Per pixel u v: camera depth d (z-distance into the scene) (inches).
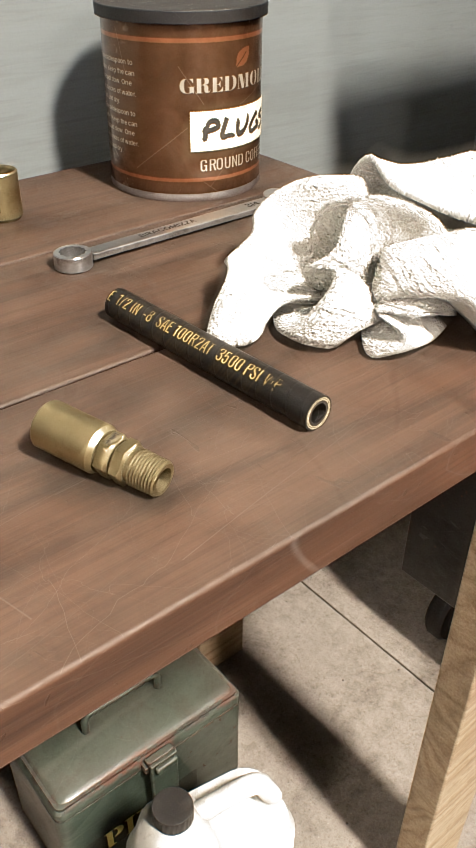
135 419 18.24
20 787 41.02
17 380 19.58
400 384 19.60
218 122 28.86
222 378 19.24
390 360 20.56
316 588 57.82
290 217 24.50
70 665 12.60
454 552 46.23
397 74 45.17
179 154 29.21
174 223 27.47
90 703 13.28
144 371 19.99
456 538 45.68
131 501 15.87
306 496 16.05
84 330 21.74
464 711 31.38
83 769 37.84
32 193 30.95
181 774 41.68
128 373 19.90
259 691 50.47
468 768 35.59
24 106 32.24
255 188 31.65
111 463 15.82
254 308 20.94
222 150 29.56
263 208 23.92
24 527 15.21
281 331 21.14
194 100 28.18
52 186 31.66
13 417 18.26
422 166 23.35
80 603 13.65
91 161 35.32
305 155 43.44
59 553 14.64
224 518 15.48
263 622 55.15
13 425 18.00
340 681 51.15
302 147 43.04
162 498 15.96
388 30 43.19
